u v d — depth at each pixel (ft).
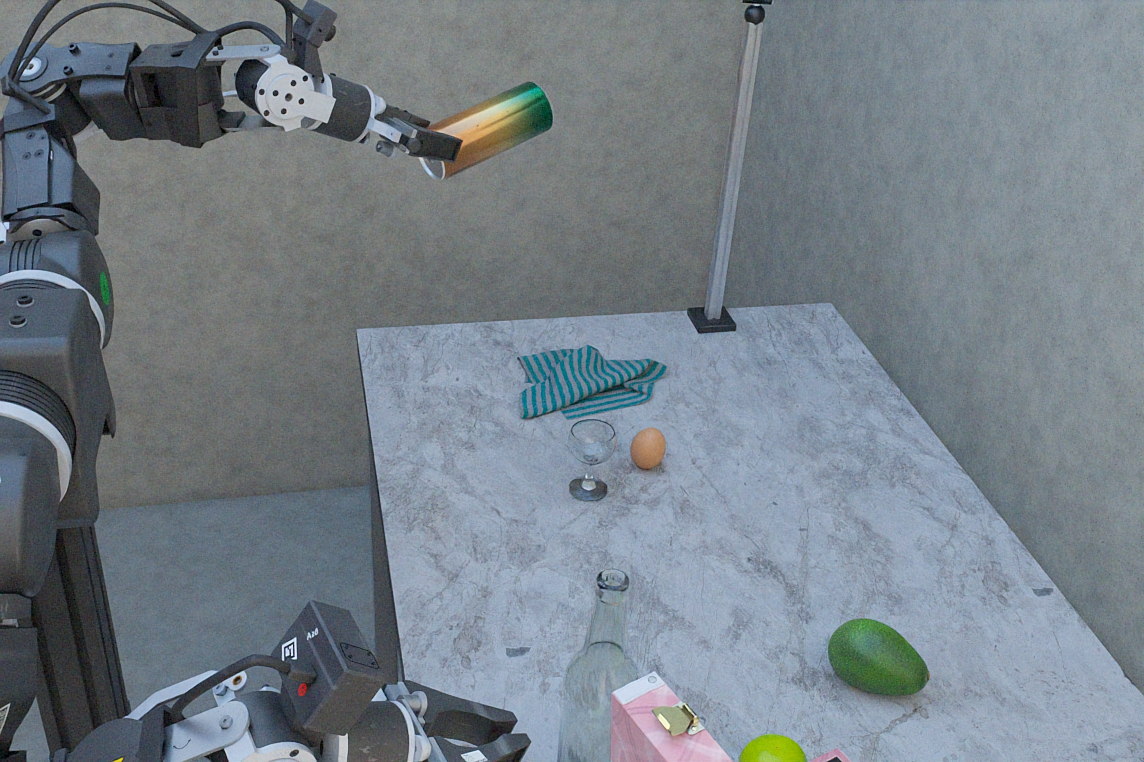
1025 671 4.194
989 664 4.211
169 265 7.735
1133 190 4.386
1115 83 4.439
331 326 8.233
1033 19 4.883
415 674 4.013
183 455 8.514
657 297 8.703
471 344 5.788
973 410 5.520
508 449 5.097
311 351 8.301
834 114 6.664
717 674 4.095
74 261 3.348
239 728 2.360
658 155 8.101
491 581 4.412
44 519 2.644
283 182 7.612
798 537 4.727
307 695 2.361
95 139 7.206
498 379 5.545
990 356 5.355
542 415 5.324
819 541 4.715
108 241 7.560
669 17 7.605
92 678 3.539
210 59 3.642
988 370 5.378
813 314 6.239
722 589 4.451
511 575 4.445
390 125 3.874
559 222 8.202
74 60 3.669
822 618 4.354
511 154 7.859
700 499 4.891
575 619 4.274
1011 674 4.178
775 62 7.386
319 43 3.690
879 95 6.159
